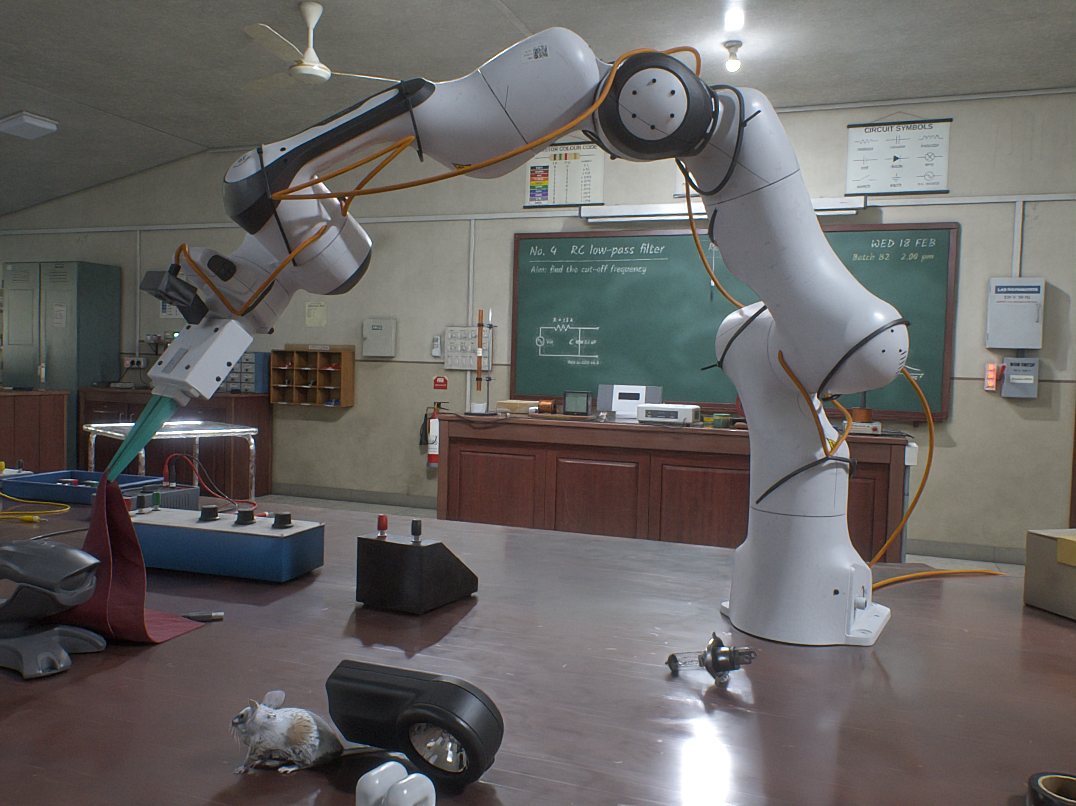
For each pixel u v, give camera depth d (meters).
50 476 1.884
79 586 0.849
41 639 0.828
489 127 0.909
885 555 4.044
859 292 0.924
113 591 0.911
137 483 1.778
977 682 0.859
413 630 0.972
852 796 0.620
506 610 1.061
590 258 6.458
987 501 5.615
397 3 4.403
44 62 5.465
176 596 1.080
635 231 6.325
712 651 0.839
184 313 0.978
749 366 1.023
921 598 1.176
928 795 0.625
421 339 6.987
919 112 5.686
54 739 0.674
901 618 1.076
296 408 7.417
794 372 0.967
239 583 1.151
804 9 4.332
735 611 1.030
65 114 6.494
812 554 0.970
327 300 7.280
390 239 7.058
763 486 0.996
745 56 5.005
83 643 0.865
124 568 0.923
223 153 7.601
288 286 1.024
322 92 5.915
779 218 0.925
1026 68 5.066
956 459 5.670
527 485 4.645
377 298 7.115
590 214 6.302
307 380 7.358
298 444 7.420
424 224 6.949
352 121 0.901
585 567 1.299
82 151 7.243
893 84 5.413
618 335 6.401
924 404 1.045
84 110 6.476
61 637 0.859
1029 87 5.395
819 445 0.971
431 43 4.944
